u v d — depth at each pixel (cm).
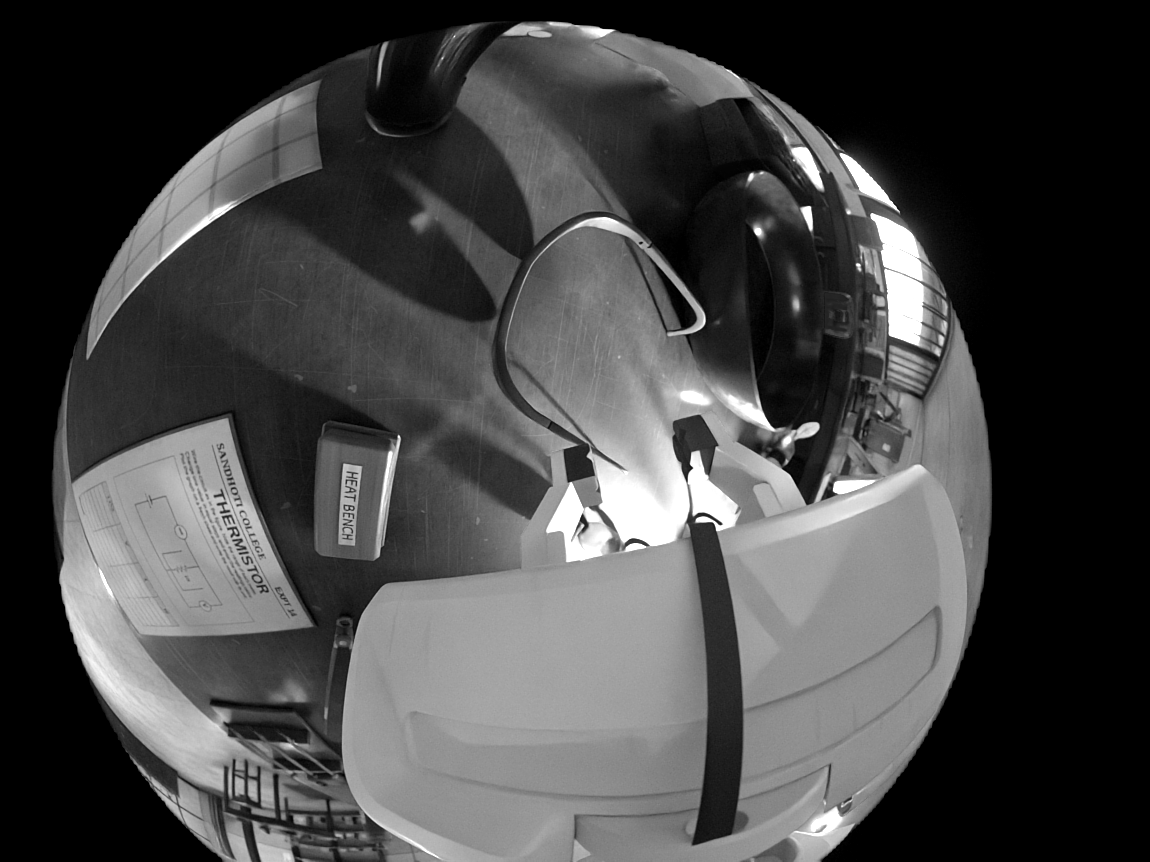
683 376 27.3
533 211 14.8
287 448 15.7
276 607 19.4
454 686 5.8
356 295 13.6
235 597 17.1
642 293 21.0
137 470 9.2
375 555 18.6
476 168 11.8
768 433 42.8
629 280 20.0
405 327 15.9
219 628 17.1
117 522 8.4
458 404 19.7
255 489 15.5
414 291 15.0
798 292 24.4
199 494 13.1
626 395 25.3
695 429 7.9
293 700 24.9
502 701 5.2
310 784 38.4
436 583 7.8
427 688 6.0
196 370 10.2
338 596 22.0
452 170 11.4
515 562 28.7
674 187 16.4
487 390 20.1
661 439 29.9
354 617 23.7
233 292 9.5
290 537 18.1
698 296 19.5
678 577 5.2
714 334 20.1
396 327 15.6
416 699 5.9
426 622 7.1
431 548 24.0
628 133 12.2
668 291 21.9
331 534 16.4
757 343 30.1
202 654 16.9
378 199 10.9
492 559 27.3
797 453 108.4
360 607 23.5
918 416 227.6
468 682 5.7
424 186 11.5
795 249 19.5
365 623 7.7
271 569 18.0
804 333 27.1
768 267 25.0
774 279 25.9
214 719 20.0
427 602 7.4
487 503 24.3
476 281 16.2
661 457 31.1
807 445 102.5
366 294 13.9
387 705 6.0
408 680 6.3
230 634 17.9
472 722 5.2
